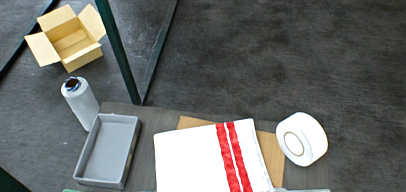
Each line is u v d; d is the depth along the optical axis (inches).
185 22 79.71
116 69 70.80
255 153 20.70
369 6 80.11
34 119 63.37
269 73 67.91
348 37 73.56
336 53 70.59
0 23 83.02
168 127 23.67
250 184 19.16
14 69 72.32
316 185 20.40
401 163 53.95
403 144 56.12
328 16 78.49
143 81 66.14
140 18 81.55
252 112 61.90
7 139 60.75
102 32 71.19
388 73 66.31
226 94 64.96
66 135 60.68
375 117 59.84
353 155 55.29
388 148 55.78
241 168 19.94
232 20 79.32
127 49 74.64
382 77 65.73
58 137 60.49
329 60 69.39
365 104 61.78
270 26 77.24
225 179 19.55
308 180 20.63
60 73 70.86
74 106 53.36
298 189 20.29
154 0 86.04
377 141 56.73
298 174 20.91
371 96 62.89
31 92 67.81
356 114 60.46
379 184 51.90
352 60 69.06
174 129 23.53
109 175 21.39
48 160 57.55
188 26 78.70
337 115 60.53
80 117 56.10
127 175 21.31
